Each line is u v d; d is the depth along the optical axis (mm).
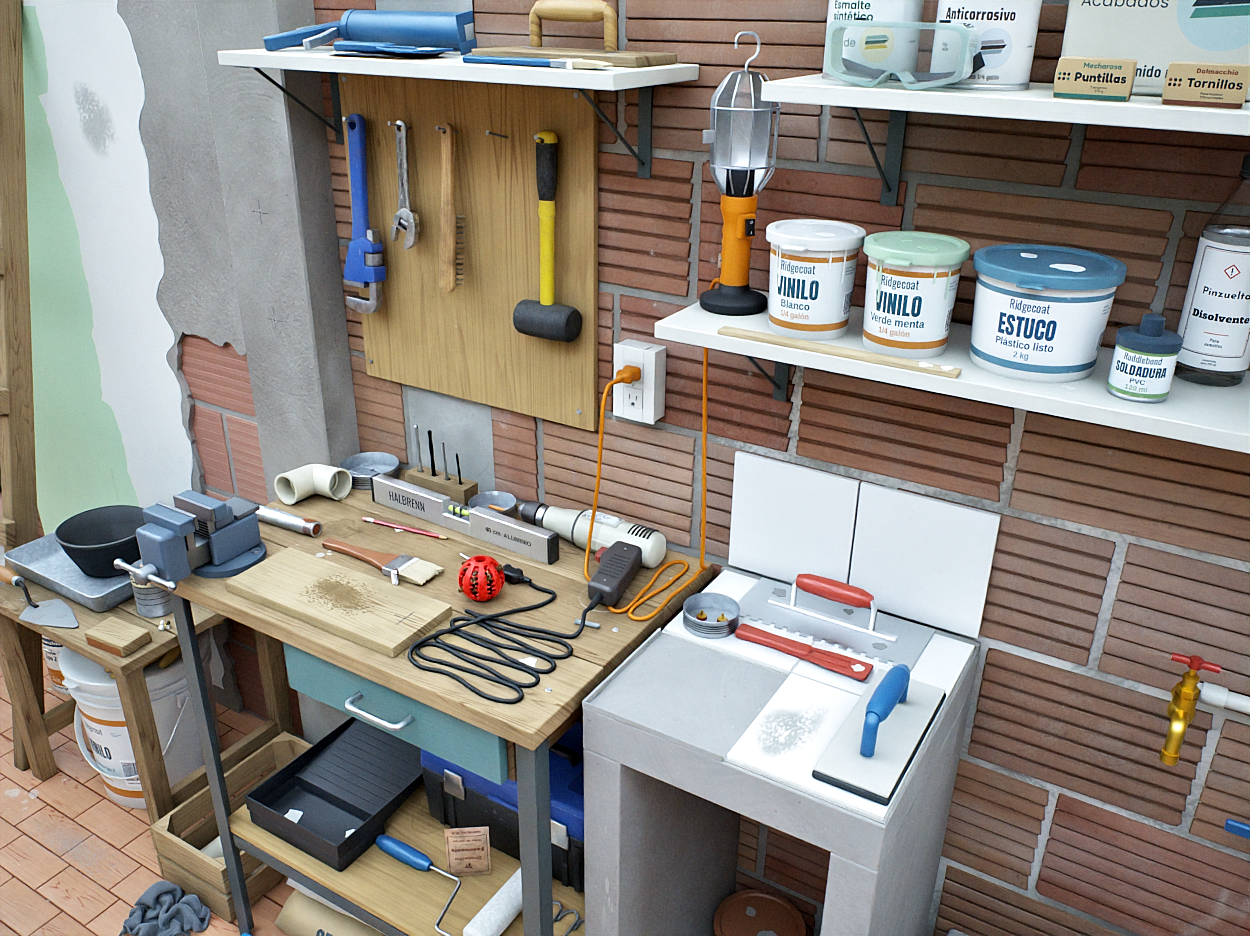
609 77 1249
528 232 1653
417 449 1892
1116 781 1478
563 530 1722
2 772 2463
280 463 2094
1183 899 1490
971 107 1050
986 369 1186
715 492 1668
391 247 1819
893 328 1212
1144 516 1327
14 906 2105
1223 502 1270
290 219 1826
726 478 1647
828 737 1305
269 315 1948
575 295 1650
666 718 1351
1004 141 1254
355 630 1476
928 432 1439
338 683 1523
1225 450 1248
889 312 1207
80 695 2234
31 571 2220
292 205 1811
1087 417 1100
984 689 1537
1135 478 1315
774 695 1382
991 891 1661
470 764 1425
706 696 1394
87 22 2021
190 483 2409
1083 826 1532
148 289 2227
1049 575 1421
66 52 2087
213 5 1739
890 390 1445
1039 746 1527
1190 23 1018
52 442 2678
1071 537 1386
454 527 1784
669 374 1633
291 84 1734
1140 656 1394
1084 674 1451
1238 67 942
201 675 1804
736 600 1596
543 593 1607
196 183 2024
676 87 1451
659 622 1566
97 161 2161
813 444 1540
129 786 2326
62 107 2158
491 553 1719
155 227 2138
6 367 2230
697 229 1518
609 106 1515
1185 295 1211
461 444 1927
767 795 1255
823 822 1224
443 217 1680
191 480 2405
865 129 1204
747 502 1626
